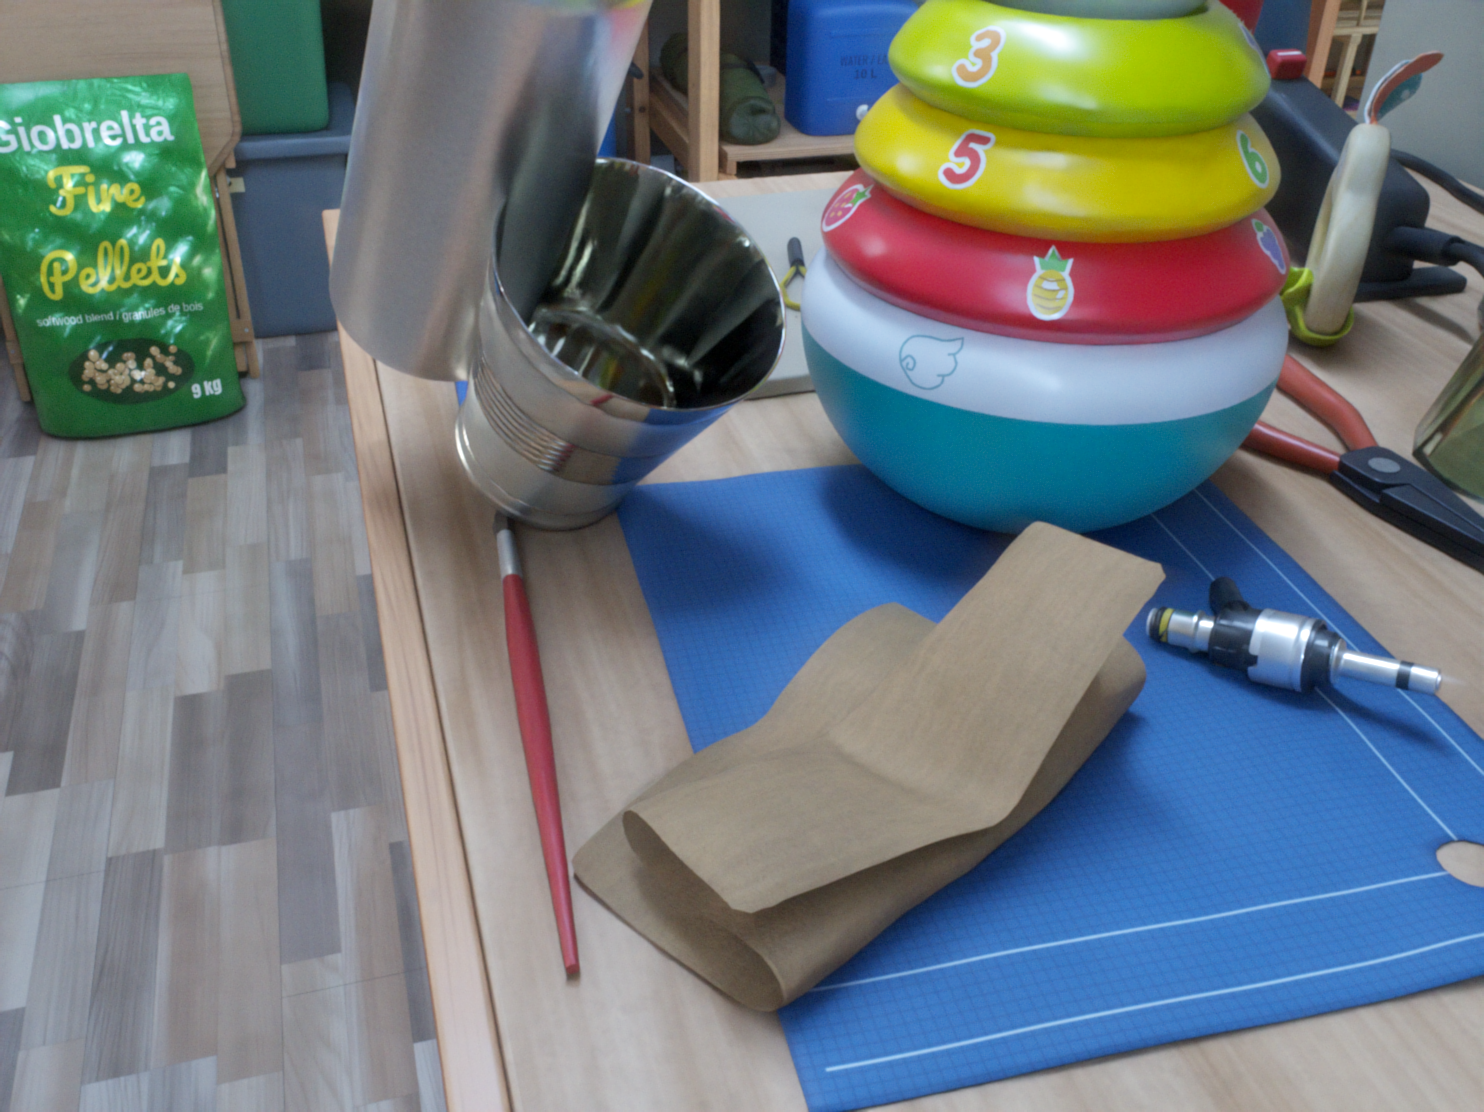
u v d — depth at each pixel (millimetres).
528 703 356
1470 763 354
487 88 339
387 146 367
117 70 2282
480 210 374
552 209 386
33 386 2292
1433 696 377
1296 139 635
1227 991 292
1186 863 323
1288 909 311
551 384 363
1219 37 369
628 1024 283
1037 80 359
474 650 387
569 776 345
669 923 302
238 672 1828
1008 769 315
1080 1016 285
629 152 3326
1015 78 361
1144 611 408
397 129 360
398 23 338
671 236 417
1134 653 359
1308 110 640
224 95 2341
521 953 298
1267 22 667
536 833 328
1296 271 556
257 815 1607
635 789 341
